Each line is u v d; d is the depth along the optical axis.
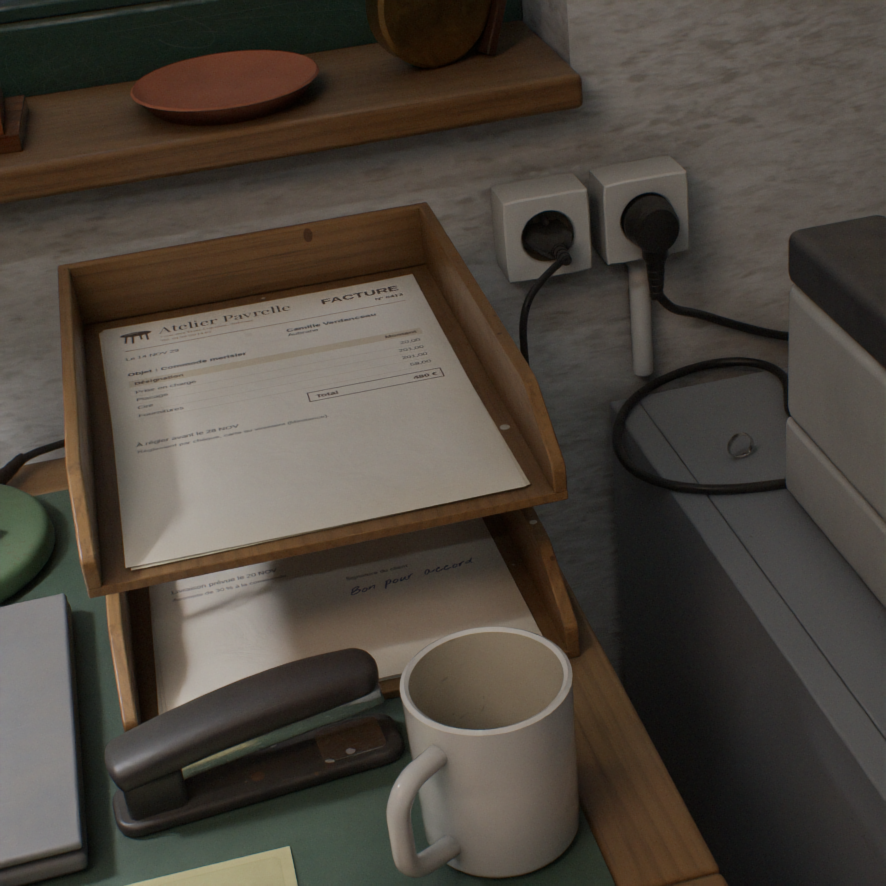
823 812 0.952
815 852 0.982
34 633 0.933
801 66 1.189
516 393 0.887
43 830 0.788
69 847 0.779
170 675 0.907
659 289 1.185
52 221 1.117
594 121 1.172
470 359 0.985
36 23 1.175
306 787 0.826
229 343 1.034
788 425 1.079
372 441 0.905
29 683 0.892
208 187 1.130
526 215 1.154
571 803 0.760
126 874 0.788
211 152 1.083
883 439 0.932
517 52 1.175
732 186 1.223
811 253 0.985
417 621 0.929
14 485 1.129
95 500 0.871
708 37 1.161
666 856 0.762
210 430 0.935
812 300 0.999
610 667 0.890
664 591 1.205
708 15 1.153
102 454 0.926
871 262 0.958
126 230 1.132
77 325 1.019
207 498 0.869
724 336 1.285
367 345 1.012
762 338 1.295
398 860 0.719
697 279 1.255
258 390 0.973
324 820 0.806
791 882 1.042
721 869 1.207
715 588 1.074
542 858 0.756
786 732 0.989
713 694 1.131
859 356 0.944
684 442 1.189
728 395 1.244
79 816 0.796
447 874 0.766
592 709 0.859
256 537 0.830
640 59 1.157
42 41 1.180
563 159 1.181
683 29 1.154
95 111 1.146
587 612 1.388
